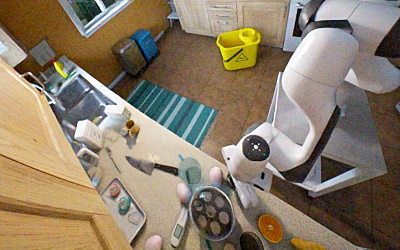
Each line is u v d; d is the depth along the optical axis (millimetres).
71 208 219
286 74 350
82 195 274
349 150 504
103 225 239
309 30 321
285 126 668
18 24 1628
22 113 370
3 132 242
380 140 939
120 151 876
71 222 203
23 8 1634
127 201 645
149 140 868
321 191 761
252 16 1918
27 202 167
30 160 242
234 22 2161
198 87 2063
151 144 845
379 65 364
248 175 396
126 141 913
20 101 421
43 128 409
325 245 361
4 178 169
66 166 327
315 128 304
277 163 369
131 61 2491
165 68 2585
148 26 3057
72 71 1821
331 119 282
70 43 2097
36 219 164
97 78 2490
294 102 334
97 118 1309
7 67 561
